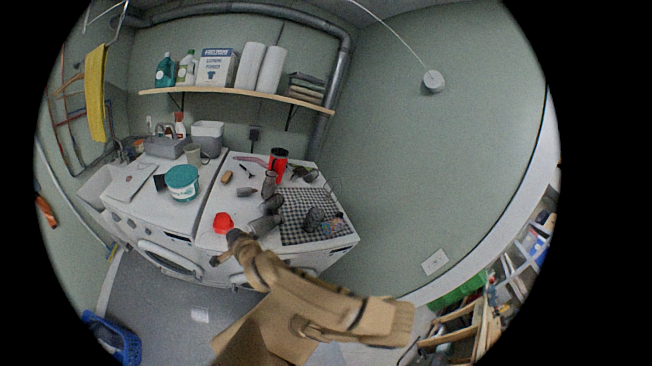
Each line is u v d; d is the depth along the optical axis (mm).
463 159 205
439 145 308
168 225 301
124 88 341
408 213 417
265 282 134
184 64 455
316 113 1068
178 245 364
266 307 278
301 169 916
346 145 917
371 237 583
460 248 146
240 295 738
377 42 540
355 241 510
